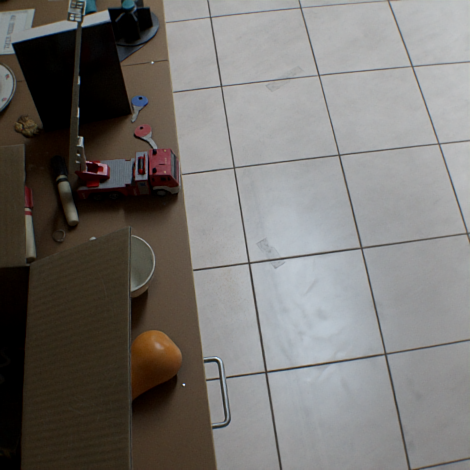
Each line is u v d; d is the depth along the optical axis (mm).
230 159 2161
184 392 950
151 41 1245
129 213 1082
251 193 2103
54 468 661
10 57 1240
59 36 986
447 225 2039
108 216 1080
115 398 656
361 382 1829
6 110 1183
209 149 2180
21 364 886
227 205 2086
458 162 2140
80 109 1130
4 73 1203
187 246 1053
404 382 1825
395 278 1965
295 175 2129
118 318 691
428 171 2127
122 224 1073
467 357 1850
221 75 2316
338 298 1942
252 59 2346
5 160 813
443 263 1982
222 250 2018
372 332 1893
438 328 1892
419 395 1807
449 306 1921
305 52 2356
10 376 876
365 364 1852
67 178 1103
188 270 1035
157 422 931
